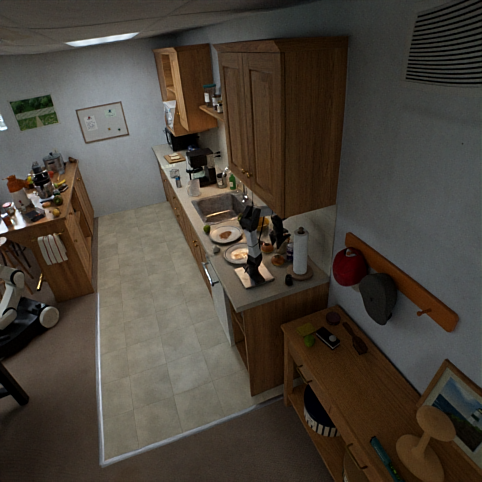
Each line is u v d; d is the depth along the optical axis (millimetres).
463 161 932
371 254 1463
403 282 1307
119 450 1997
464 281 1034
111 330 2913
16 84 3718
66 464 1952
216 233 2425
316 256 1992
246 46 1397
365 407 1349
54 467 1950
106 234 4426
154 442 2032
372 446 1208
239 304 1776
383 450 1157
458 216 999
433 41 921
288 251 2010
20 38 1679
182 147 4332
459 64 872
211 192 3100
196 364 2527
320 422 1759
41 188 3070
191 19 1828
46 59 3702
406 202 1208
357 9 1156
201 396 2294
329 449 1761
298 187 1504
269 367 2151
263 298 1798
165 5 1036
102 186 4714
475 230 951
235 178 3187
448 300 1119
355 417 1318
